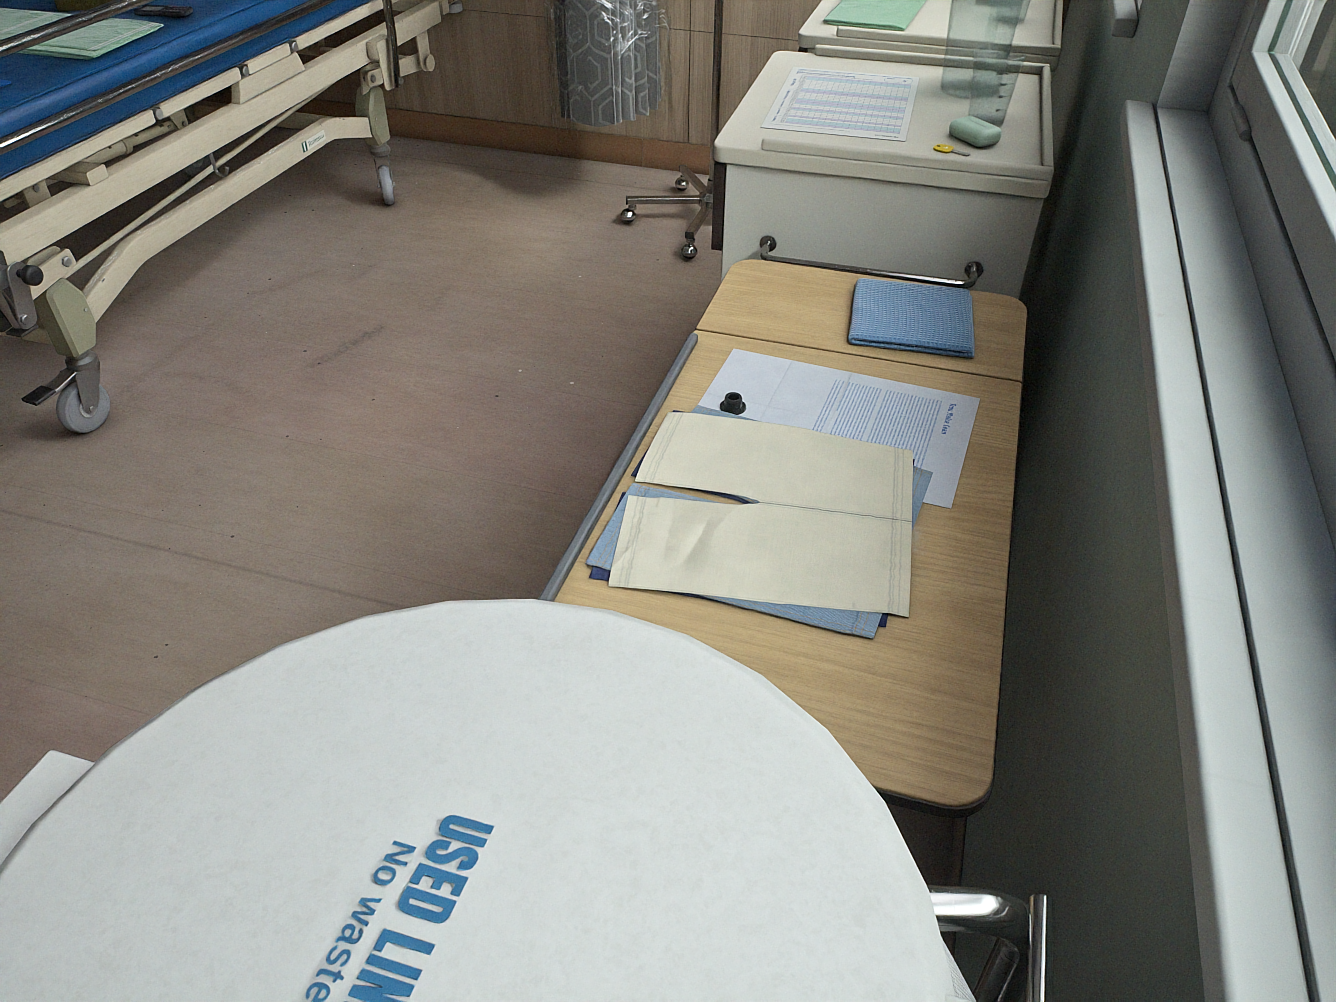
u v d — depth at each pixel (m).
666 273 2.922
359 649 0.562
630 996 0.414
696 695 0.538
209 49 2.215
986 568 0.937
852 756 0.776
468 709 0.528
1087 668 0.847
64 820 0.479
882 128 1.474
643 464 1.045
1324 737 0.444
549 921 0.438
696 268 2.947
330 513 2.098
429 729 0.518
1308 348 0.635
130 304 2.768
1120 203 1.182
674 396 1.152
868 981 0.422
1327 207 0.669
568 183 3.418
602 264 2.964
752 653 0.856
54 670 1.771
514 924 0.436
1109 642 0.787
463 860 0.458
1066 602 1.006
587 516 0.972
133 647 1.813
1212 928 0.387
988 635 0.873
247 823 0.476
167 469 2.209
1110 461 0.929
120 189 2.140
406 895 0.444
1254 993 0.362
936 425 1.110
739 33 3.162
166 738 0.516
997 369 1.199
